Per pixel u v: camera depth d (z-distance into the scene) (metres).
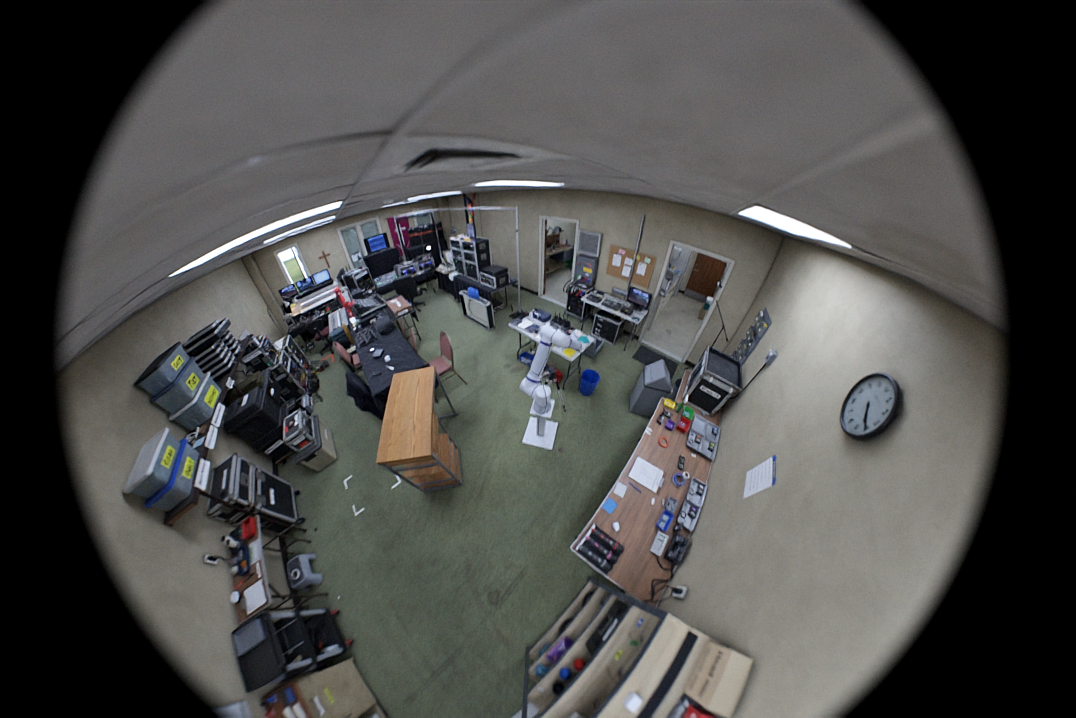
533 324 3.231
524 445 2.527
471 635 0.984
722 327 2.824
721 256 2.371
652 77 0.101
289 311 3.559
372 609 0.990
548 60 0.100
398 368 2.514
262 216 0.396
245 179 0.133
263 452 1.582
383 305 3.795
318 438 1.916
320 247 4.261
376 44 0.051
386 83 0.099
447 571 1.412
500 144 0.400
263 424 1.553
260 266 3.144
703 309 4.802
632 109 0.175
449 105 0.174
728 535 0.762
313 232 3.928
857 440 0.314
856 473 0.263
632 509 1.334
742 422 1.387
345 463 2.115
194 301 1.110
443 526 1.749
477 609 1.172
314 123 0.113
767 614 0.245
